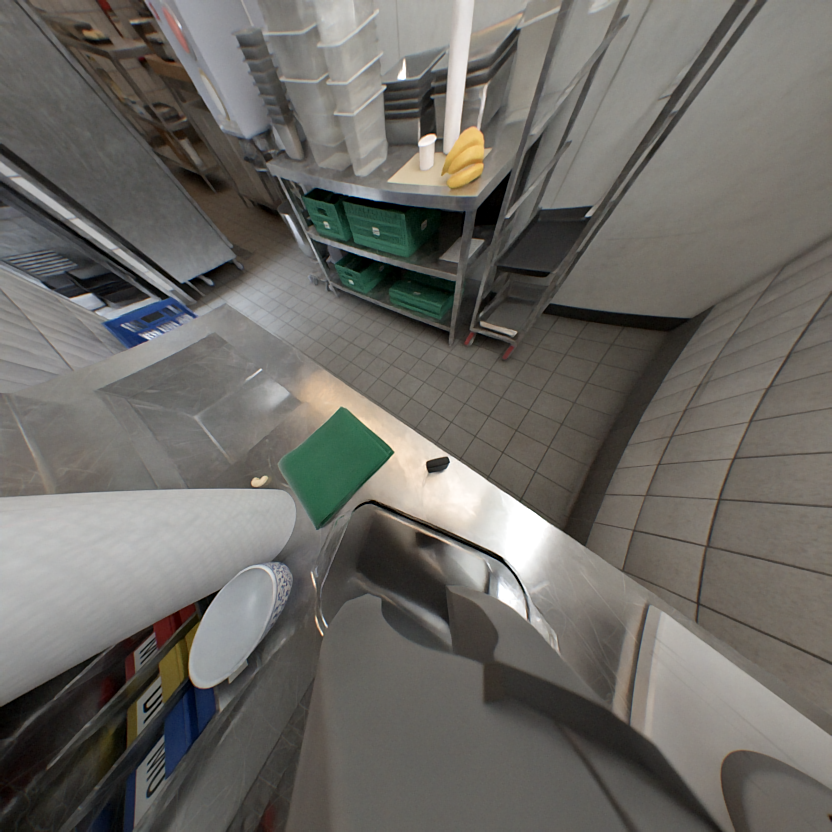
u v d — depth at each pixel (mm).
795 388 676
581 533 862
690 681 207
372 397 1521
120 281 2264
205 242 2516
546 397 1283
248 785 230
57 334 1027
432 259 1266
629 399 1175
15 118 1900
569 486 1039
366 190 1131
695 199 1057
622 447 970
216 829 227
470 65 984
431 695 52
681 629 217
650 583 609
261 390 719
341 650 66
